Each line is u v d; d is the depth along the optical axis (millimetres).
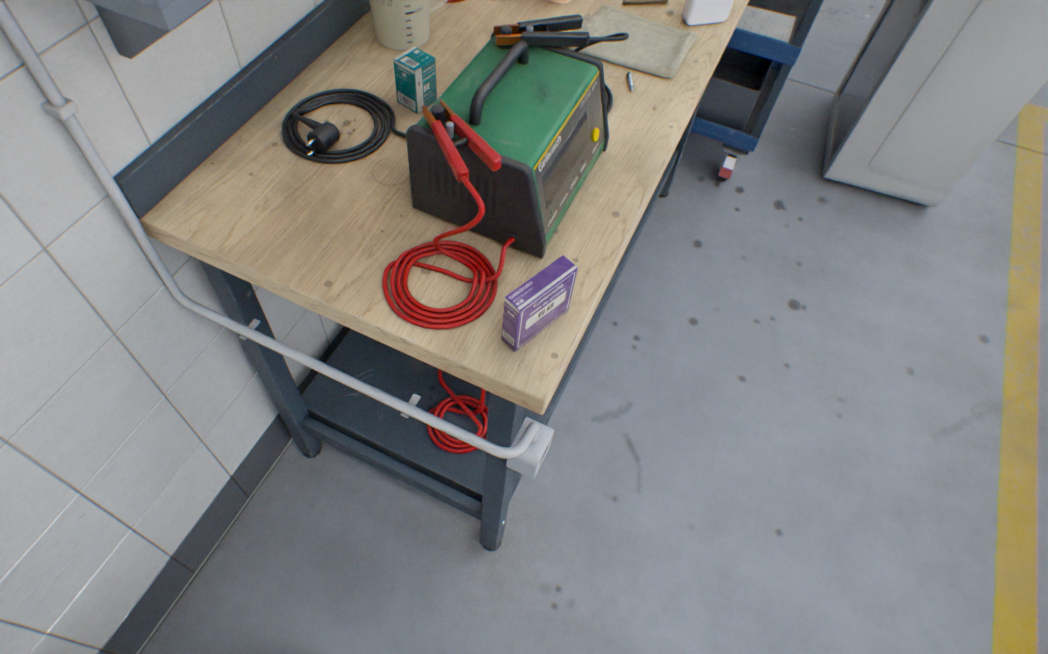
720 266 2090
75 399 975
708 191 2279
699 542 1597
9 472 918
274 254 904
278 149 1022
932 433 1784
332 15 1145
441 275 893
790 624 1499
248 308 1149
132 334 1031
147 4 604
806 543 1604
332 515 1604
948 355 1929
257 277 898
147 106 889
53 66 751
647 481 1680
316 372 1691
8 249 787
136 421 1121
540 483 1668
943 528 1638
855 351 1926
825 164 2326
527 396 802
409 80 1033
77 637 1207
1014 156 2436
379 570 1535
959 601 1542
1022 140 2489
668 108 1111
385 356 1616
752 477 1696
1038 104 2615
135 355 1056
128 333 1022
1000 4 1711
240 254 902
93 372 987
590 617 1493
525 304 757
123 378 1051
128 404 1086
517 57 873
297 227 933
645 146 1054
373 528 1589
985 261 2141
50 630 1130
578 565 1557
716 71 2331
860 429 1784
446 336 838
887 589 1550
